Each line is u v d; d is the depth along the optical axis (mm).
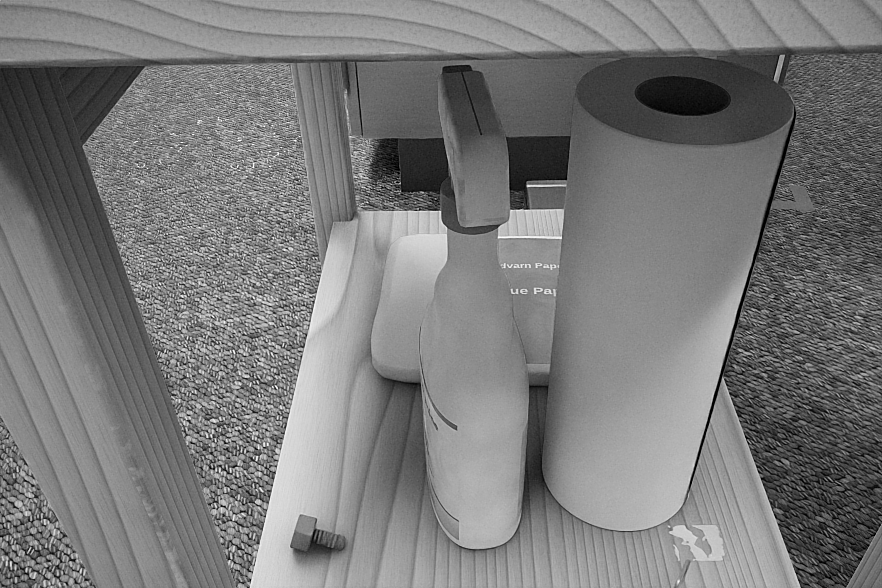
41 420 259
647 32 153
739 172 344
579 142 374
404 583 485
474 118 363
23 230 211
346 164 769
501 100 1091
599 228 381
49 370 244
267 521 523
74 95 256
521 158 1147
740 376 864
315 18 153
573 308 426
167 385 878
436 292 432
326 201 790
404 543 507
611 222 373
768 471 762
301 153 1291
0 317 231
